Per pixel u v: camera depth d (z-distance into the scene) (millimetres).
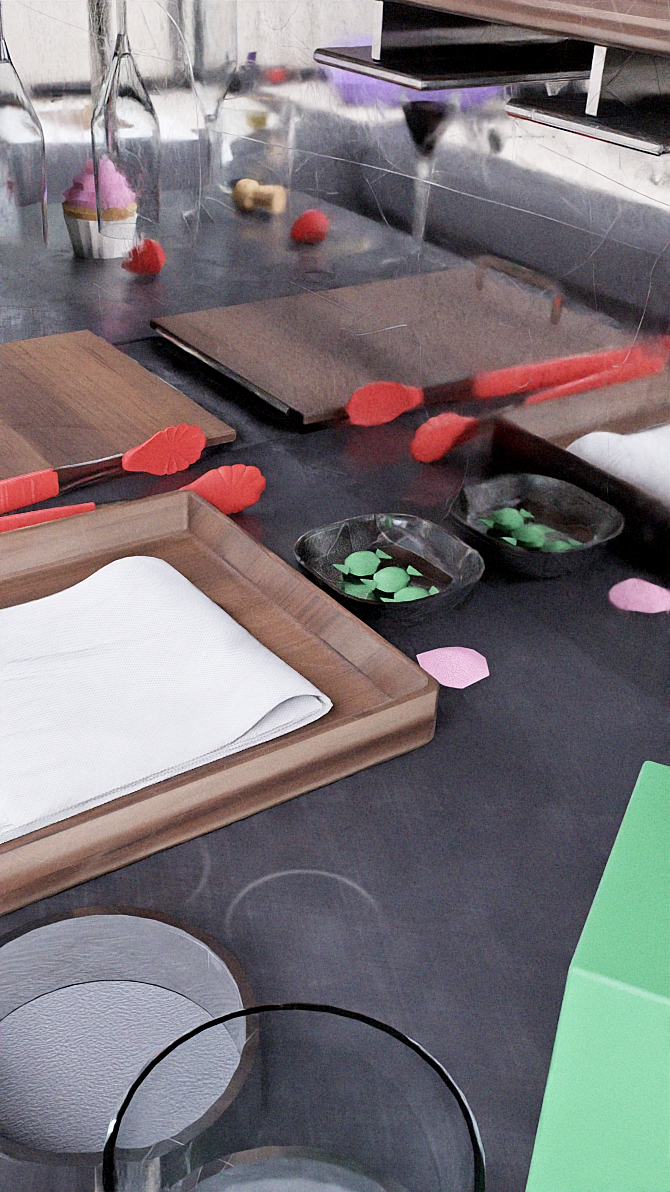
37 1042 401
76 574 642
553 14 290
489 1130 382
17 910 450
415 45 363
